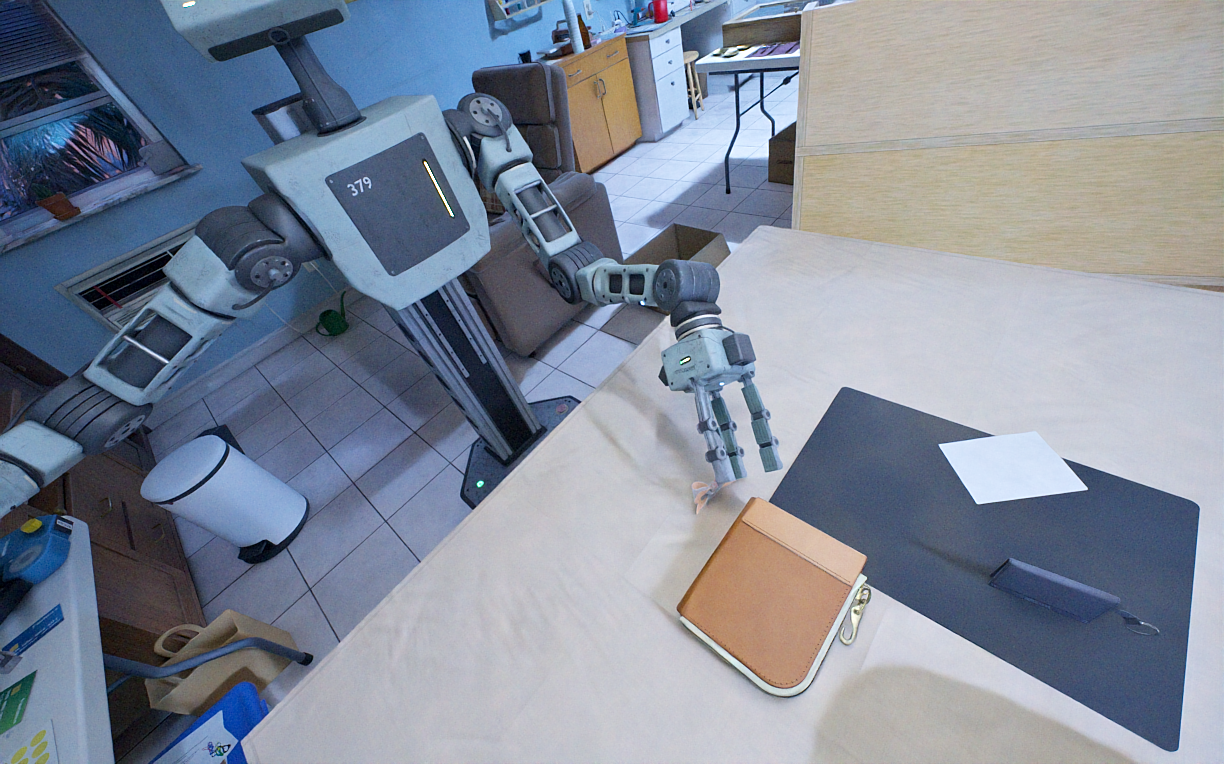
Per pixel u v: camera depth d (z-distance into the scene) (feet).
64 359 7.232
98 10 6.328
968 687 1.469
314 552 5.534
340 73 8.543
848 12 3.645
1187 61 3.130
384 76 9.073
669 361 1.909
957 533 1.786
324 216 2.262
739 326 2.927
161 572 4.819
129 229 7.260
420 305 3.376
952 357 2.384
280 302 9.108
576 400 5.108
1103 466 1.844
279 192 2.149
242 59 7.529
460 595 2.079
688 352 1.829
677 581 1.905
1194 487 1.719
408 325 3.380
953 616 1.603
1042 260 4.355
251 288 2.202
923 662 1.539
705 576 1.775
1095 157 3.674
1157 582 1.541
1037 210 4.086
